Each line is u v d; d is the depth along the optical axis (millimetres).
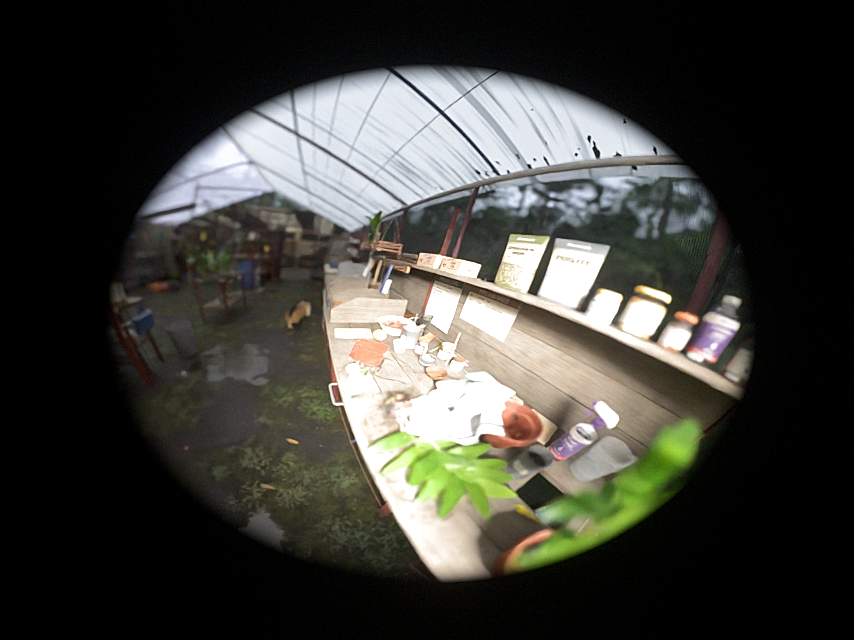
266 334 1958
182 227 2547
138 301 595
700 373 153
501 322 771
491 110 378
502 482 297
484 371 800
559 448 369
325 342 1788
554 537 84
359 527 451
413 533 172
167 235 2227
